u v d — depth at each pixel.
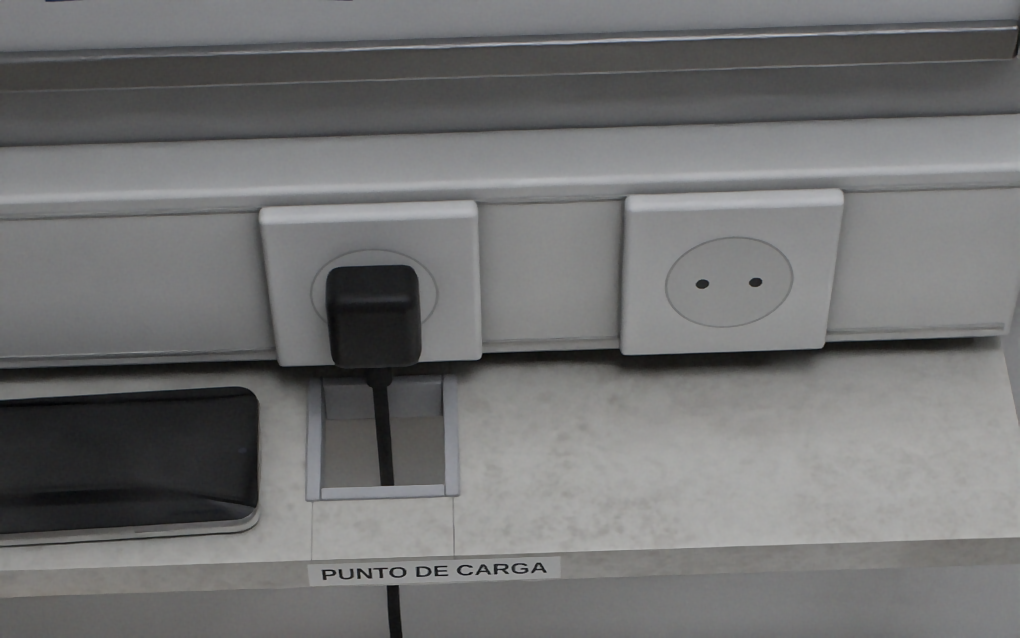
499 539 0.938
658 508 0.946
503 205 0.912
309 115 0.914
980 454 0.959
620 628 1.191
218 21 0.862
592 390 0.984
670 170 0.905
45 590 0.944
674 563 0.942
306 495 0.951
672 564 0.942
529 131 0.919
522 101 0.912
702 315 0.950
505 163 0.909
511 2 0.858
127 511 0.938
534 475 0.957
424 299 0.938
